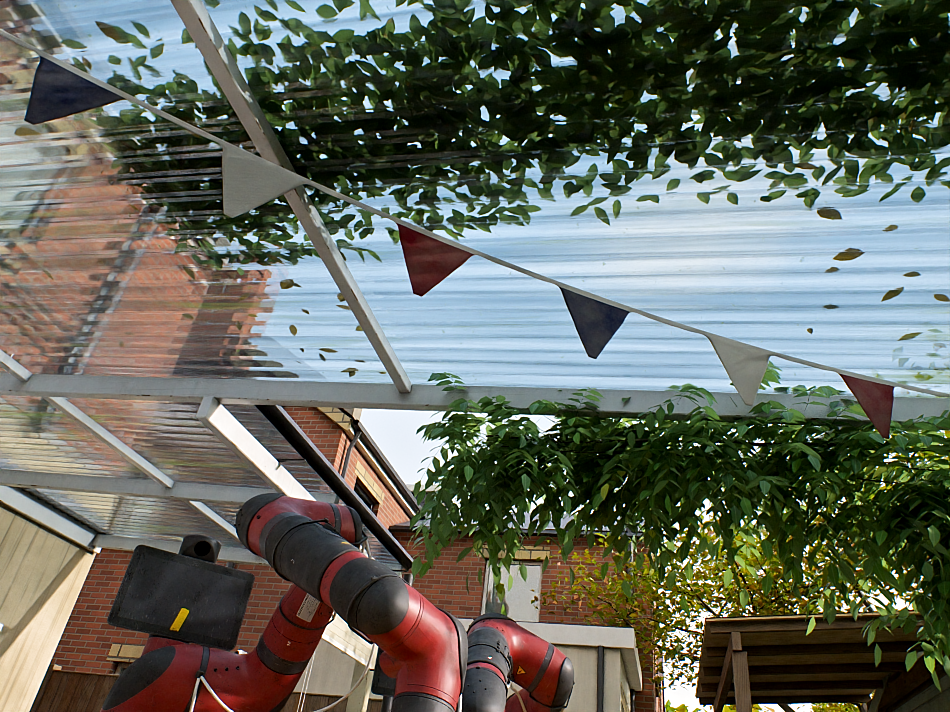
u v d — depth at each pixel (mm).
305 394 2797
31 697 4896
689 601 9464
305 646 1342
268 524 1128
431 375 2459
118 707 1280
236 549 5104
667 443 2312
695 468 2254
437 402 2635
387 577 924
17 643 4805
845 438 2184
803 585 7867
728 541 2172
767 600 8197
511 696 1615
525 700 1510
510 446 2432
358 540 1309
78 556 5331
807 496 2243
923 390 1920
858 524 2136
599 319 1632
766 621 3719
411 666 927
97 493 4263
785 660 4433
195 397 2921
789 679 4883
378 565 948
